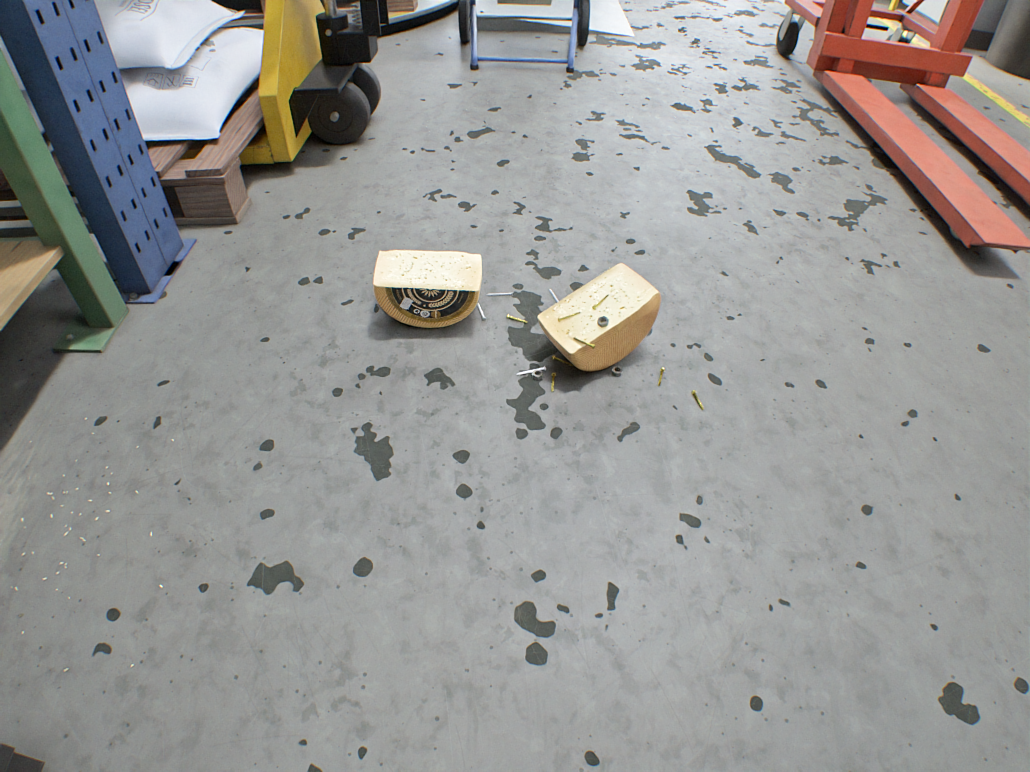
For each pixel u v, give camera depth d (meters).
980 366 1.050
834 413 0.967
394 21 2.279
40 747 0.597
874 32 2.715
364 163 1.533
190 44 1.385
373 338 1.079
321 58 1.610
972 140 1.658
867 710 0.644
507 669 0.692
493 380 1.012
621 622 0.732
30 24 0.760
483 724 0.648
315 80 1.419
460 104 1.802
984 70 2.434
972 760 0.595
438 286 1.023
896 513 0.833
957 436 0.932
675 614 0.738
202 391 0.988
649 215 1.370
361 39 1.435
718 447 0.920
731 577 0.772
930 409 0.974
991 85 2.279
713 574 0.775
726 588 0.761
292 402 0.974
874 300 1.178
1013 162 1.515
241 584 0.757
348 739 0.632
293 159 1.478
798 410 0.971
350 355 1.049
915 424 0.950
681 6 2.768
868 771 0.597
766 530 0.819
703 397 0.990
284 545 0.798
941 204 1.353
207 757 0.608
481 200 1.403
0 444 0.899
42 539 0.784
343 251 1.261
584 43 2.188
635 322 0.982
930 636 0.702
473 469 0.890
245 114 1.440
